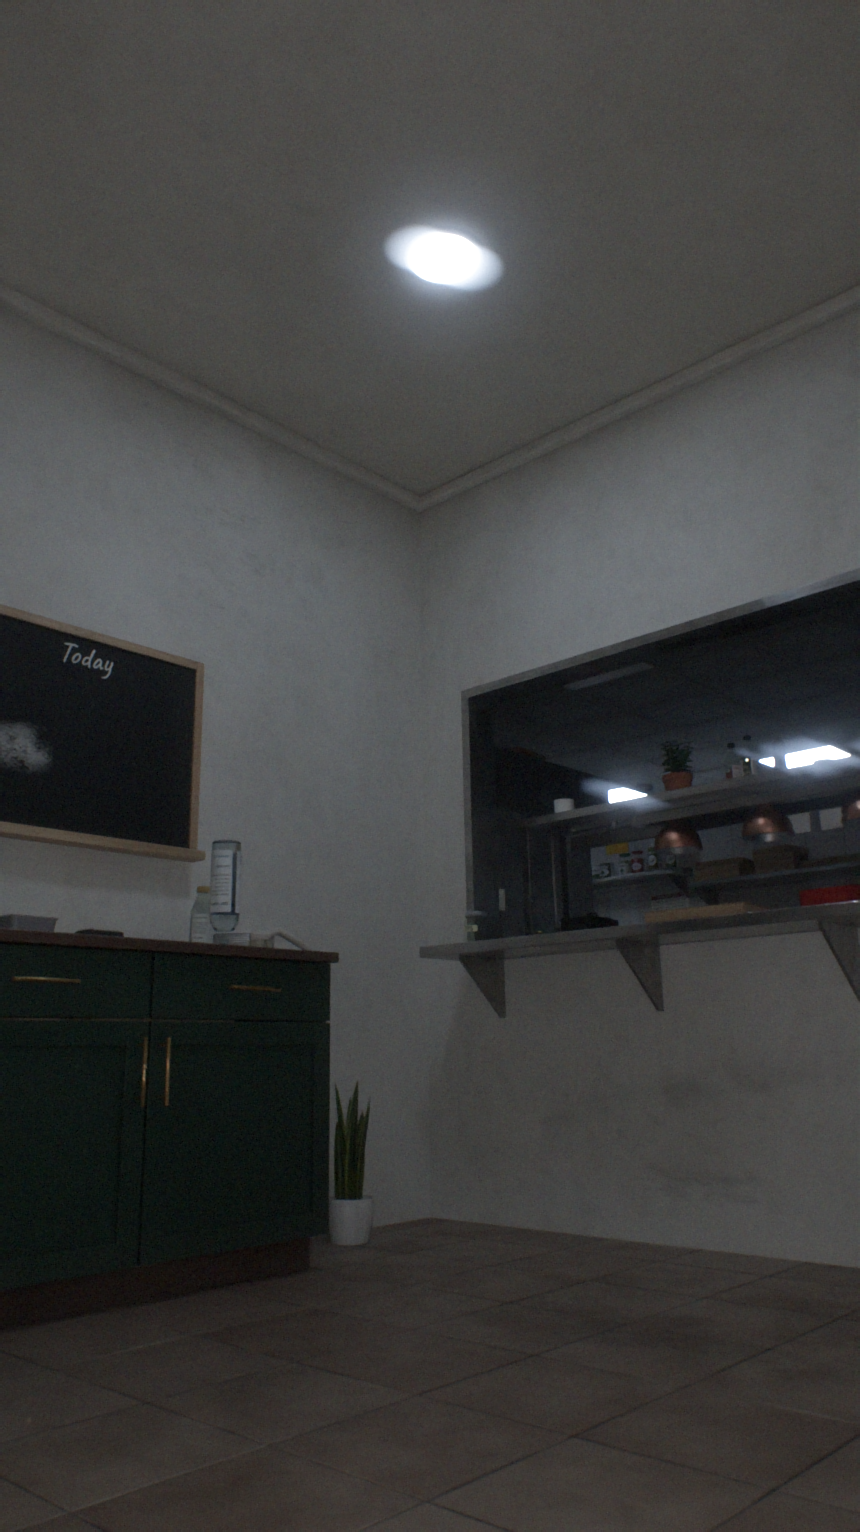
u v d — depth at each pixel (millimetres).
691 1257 3146
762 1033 3262
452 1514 1421
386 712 4344
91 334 3570
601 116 2799
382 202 3070
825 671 6461
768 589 3512
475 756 4304
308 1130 3102
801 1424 1737
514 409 4069
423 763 4448
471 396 3984
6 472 3302
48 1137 2544
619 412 4014
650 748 8047
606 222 3158
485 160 2931
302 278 3365
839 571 3356
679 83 2708
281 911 3762
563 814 4264
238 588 3896
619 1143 3525
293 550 4134
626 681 6577
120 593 3522
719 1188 3268
